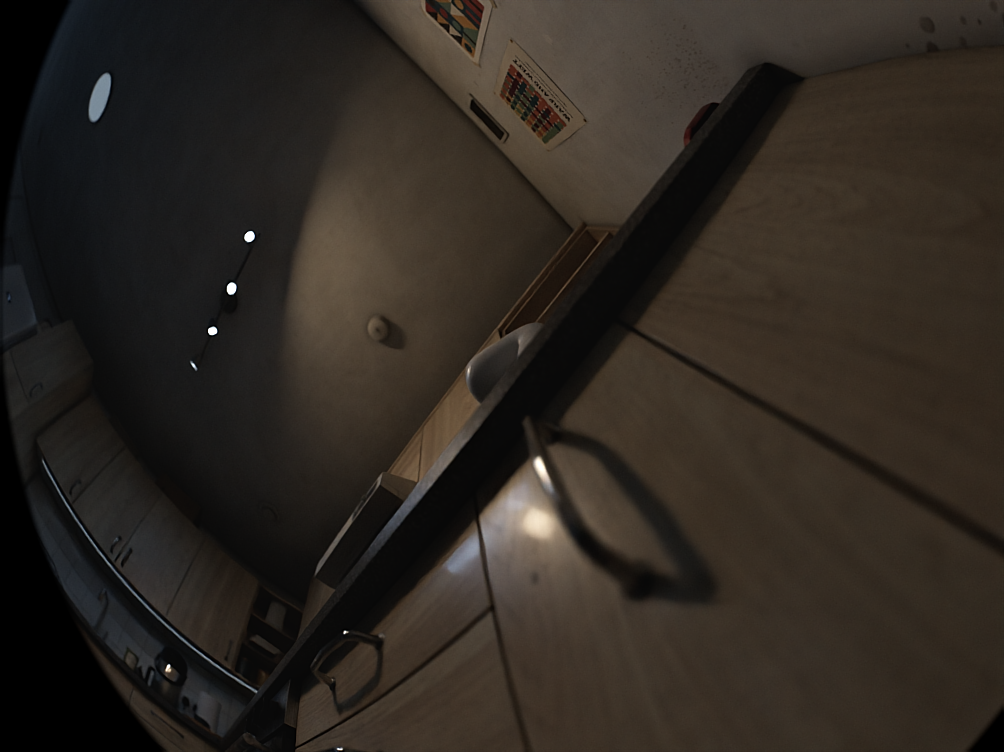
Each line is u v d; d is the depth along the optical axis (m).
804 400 0.156
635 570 0.158
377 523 1.030
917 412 0.101
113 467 0.737
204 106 1.132
